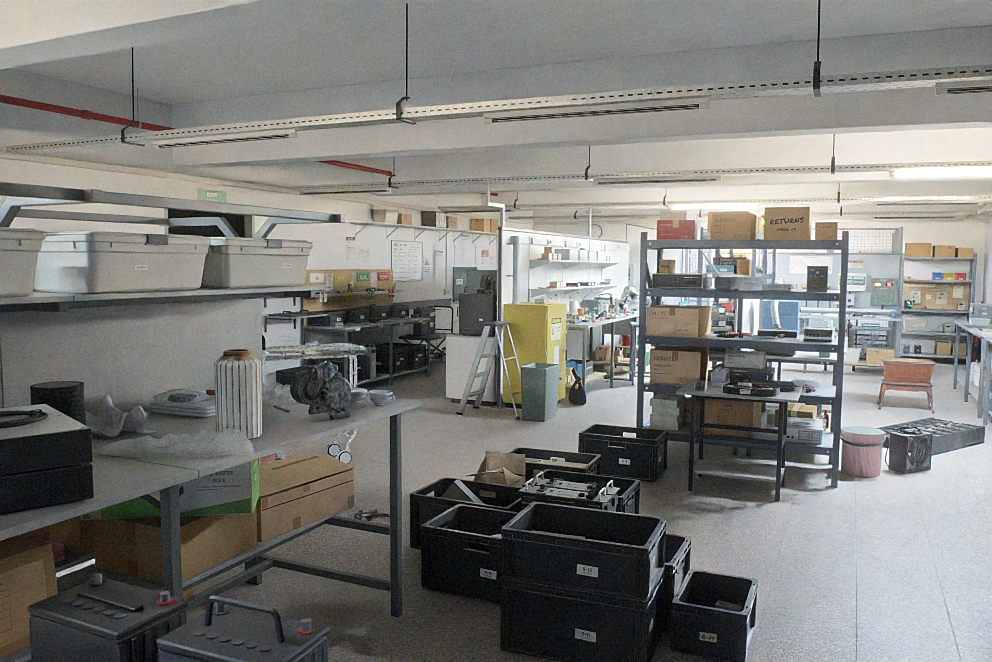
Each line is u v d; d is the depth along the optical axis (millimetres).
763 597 3777
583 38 5318
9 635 2267
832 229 5711
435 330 12716
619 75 5800
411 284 11966
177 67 6154
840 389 5614
